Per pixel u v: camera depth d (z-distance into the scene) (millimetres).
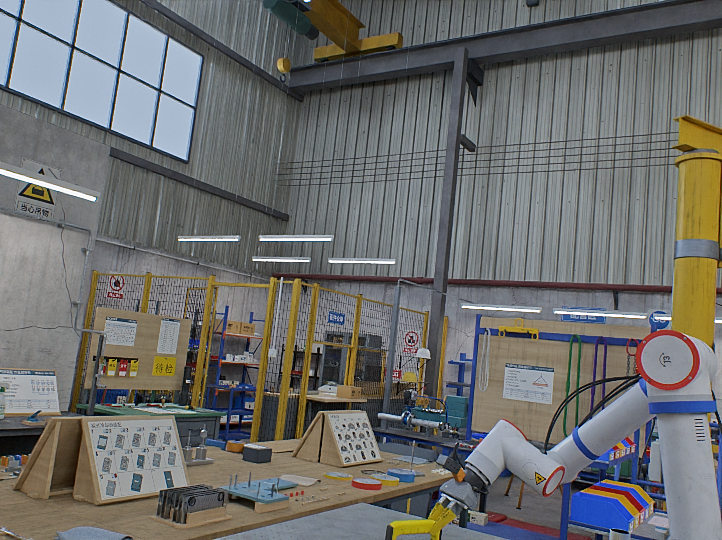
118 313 5182
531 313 9861
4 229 4459
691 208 4224
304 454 3868
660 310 8931
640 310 9067
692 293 4137
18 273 4548
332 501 2860
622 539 1344
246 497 2594
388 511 2408
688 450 1239
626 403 1464
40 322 4693
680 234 4263
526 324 5668
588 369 5338
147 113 9943
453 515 1471
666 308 8899
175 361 5683
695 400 1246
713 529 1206
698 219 4190
